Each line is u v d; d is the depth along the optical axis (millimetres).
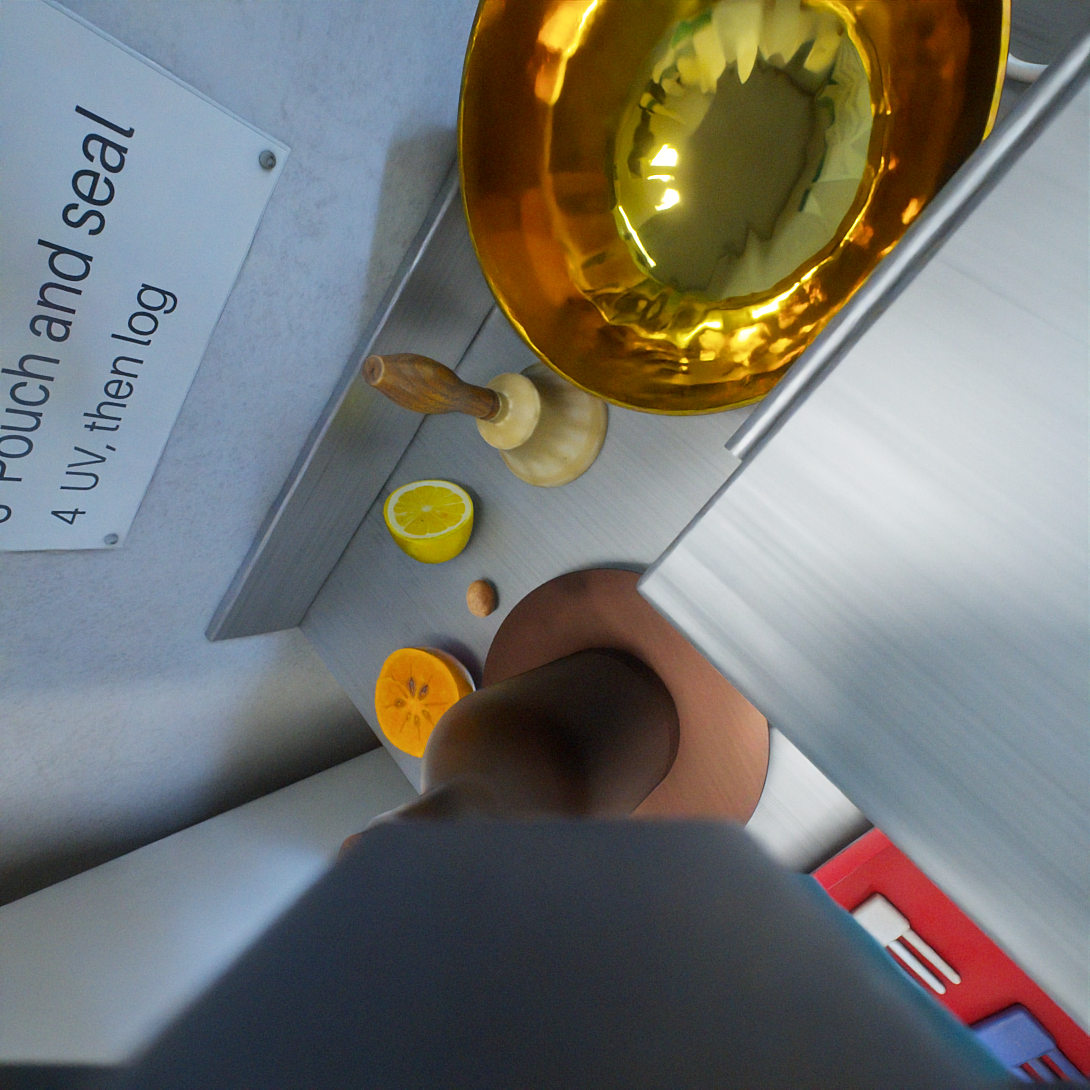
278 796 586
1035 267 123
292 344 348
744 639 155
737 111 299
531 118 296
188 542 400
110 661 429
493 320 420
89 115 221
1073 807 124
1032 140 123
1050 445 123
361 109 285
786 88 285
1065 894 125
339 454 419
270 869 457
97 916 394
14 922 392
